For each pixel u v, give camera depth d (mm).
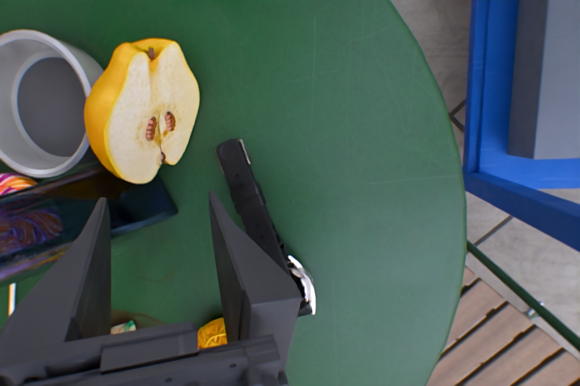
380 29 236
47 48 274
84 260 134
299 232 276
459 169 245
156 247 304
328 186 264
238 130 269
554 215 411
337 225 269
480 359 519
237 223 285
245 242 154
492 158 683
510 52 642
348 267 274
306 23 245
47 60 279
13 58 274
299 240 277
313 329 290
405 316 273
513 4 627
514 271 929
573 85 549
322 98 252
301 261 280
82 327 122
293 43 249
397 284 269
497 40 643
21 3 283
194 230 293
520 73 619
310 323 290
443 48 856
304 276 271
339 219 268
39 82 284
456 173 245
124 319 326
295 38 248
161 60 212
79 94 279
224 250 157
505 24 635
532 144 582
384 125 248
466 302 506
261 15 249
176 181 288
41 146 296
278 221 277
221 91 266
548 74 552
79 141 288
